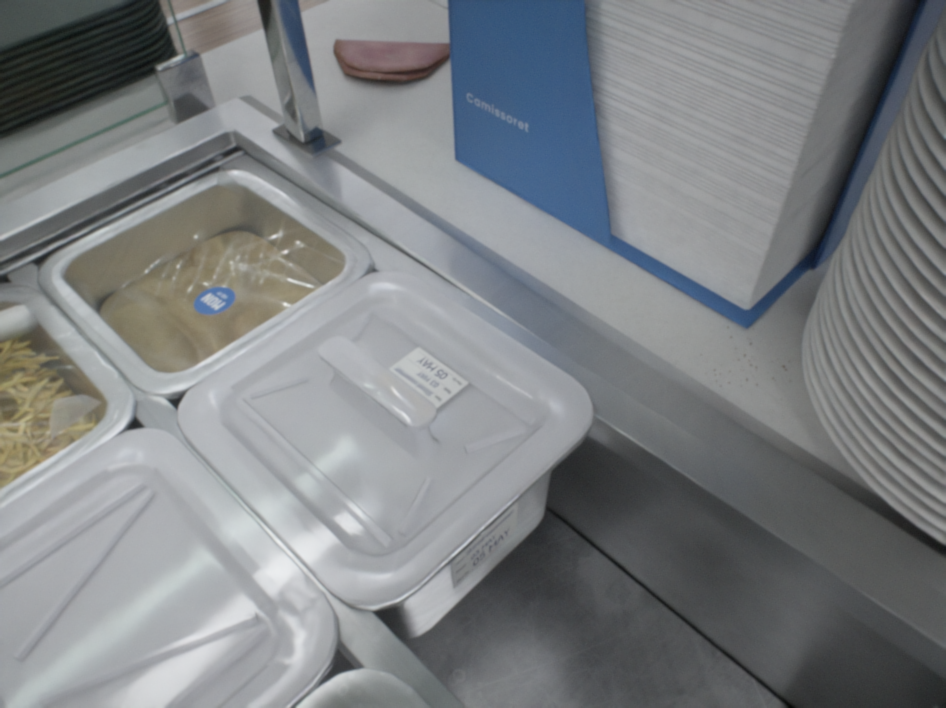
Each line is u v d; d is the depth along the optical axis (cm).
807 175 41.3
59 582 34.8
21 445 43.3
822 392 39.8
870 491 39.1
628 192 48.7
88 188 54.1
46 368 47.0
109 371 43.3
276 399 41.6
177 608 33.6
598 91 45.9
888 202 33.4
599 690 47.0
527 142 51.4
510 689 47.1
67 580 34.9
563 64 45.3
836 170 44.9
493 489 36.0
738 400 43.1
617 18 42.2
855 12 34.0
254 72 67.6
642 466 39.0
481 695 46.9
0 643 33.0
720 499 35.7
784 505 35.2
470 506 35.5
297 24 50.6
